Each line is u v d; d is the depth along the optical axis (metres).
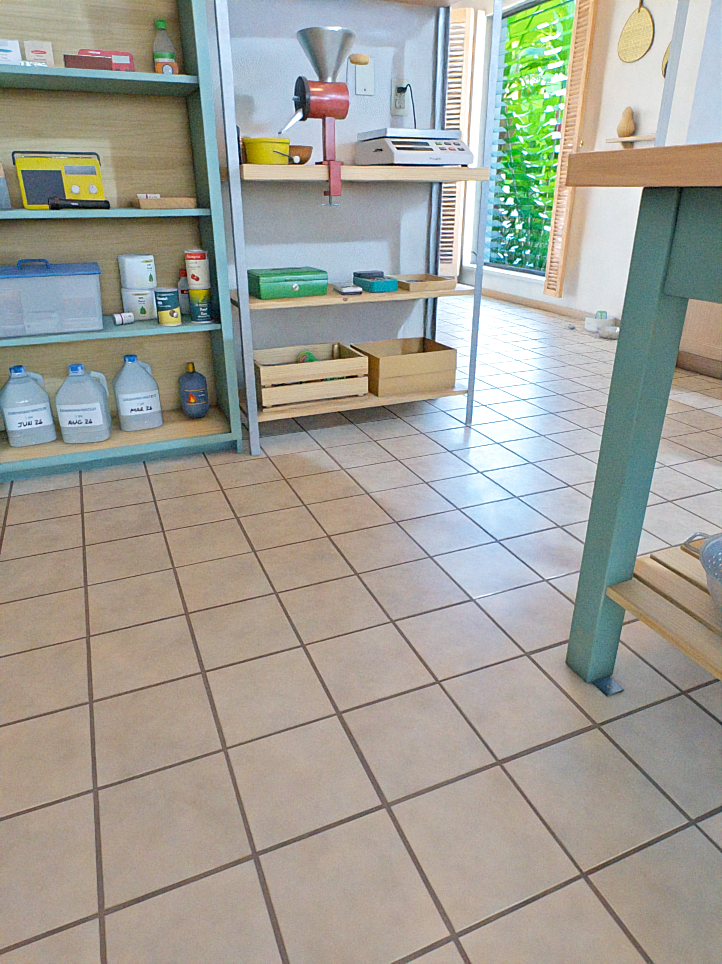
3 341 1.863
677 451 2.275
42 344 2.178
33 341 1.893
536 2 4.599
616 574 1.114
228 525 1.777
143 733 1.097
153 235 2.184
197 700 1.167
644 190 0.902
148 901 0.837
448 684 1.204
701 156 0.733
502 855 0.895
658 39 3.660
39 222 2.042
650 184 0.803
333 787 0.997
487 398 2.856
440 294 2.293
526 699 1.169
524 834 0.924
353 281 2.351
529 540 1.699
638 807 0.964
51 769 1.029
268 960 0.773
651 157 0.795
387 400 2.374
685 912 0.824
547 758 1.047
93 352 2.251
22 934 0.801
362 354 2.346
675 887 0.853
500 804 0.969
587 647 1.183
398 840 0.915
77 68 1.714
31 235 2.047
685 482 2.034
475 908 0.829
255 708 1.149
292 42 2.137
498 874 0.870
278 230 2.349
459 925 0.810
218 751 1.063
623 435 1.015
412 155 2.045
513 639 1.327
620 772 1.022
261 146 1.852
